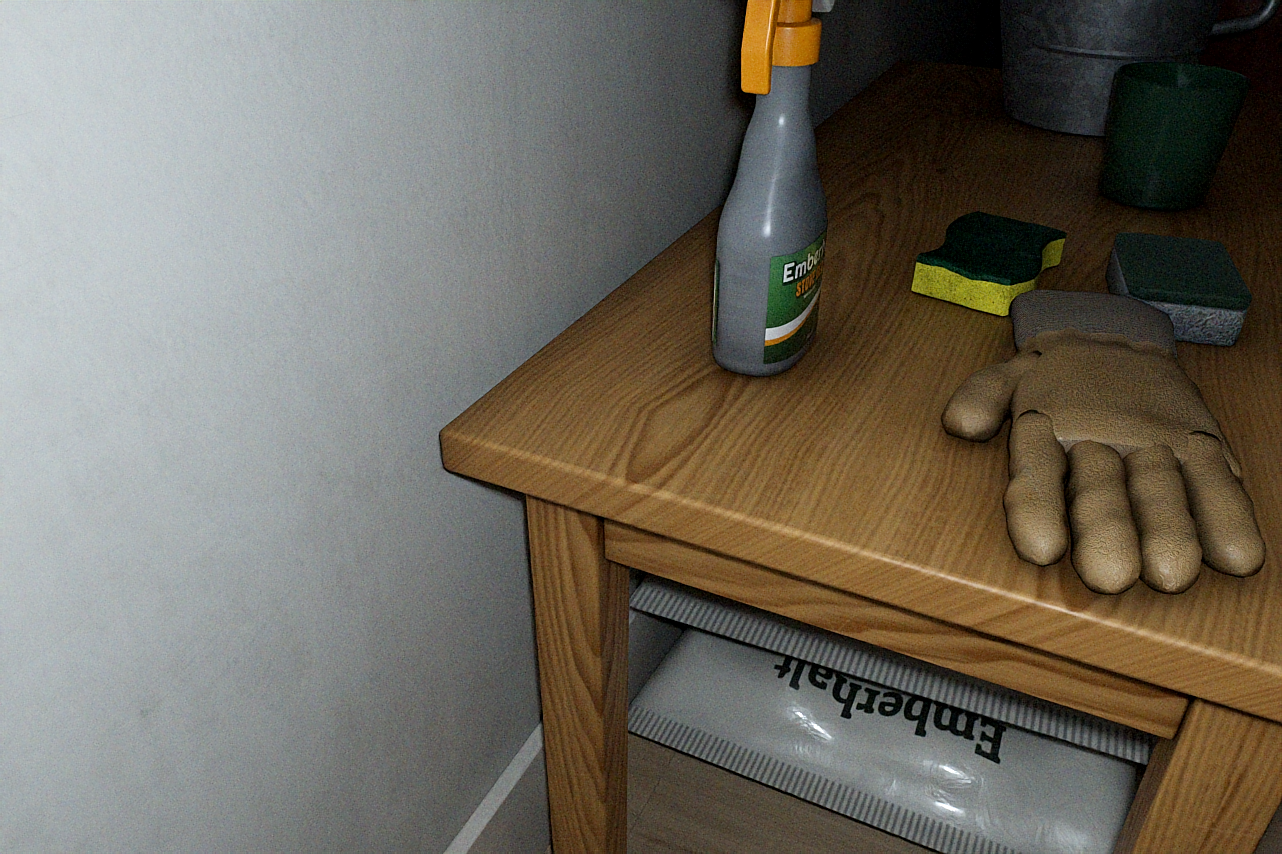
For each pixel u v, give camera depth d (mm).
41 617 342
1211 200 799
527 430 505
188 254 362
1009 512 428
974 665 472
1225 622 386
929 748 754
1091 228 747
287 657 467
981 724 758
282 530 443
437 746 619
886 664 710
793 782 773
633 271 716
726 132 818
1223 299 568
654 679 847
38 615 341
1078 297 570
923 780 748
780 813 822
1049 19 921
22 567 331
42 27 295
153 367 360
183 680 410
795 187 505
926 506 450
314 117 402
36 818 360
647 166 696
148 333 355
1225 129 742
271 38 373
